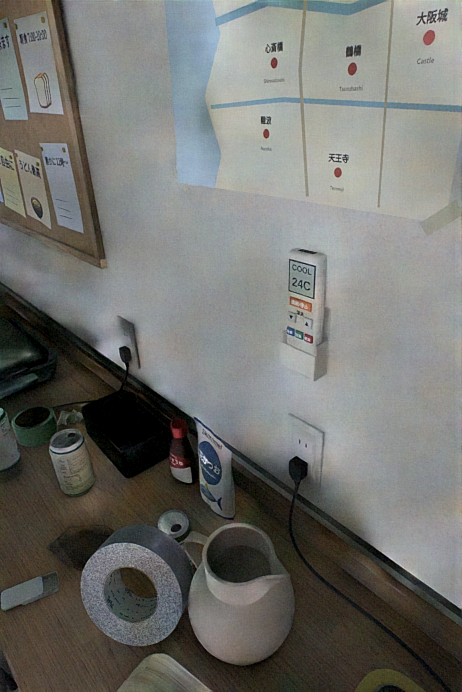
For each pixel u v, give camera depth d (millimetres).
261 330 706
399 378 545
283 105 519
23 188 1198
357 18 424
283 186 561
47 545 783
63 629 657
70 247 1095
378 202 472
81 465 848
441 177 417
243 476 853
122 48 715
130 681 577
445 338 483
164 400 1058
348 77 450
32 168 1108
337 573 716
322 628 643
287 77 502
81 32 783
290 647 623
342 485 692
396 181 450
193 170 671
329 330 599
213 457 774
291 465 727
